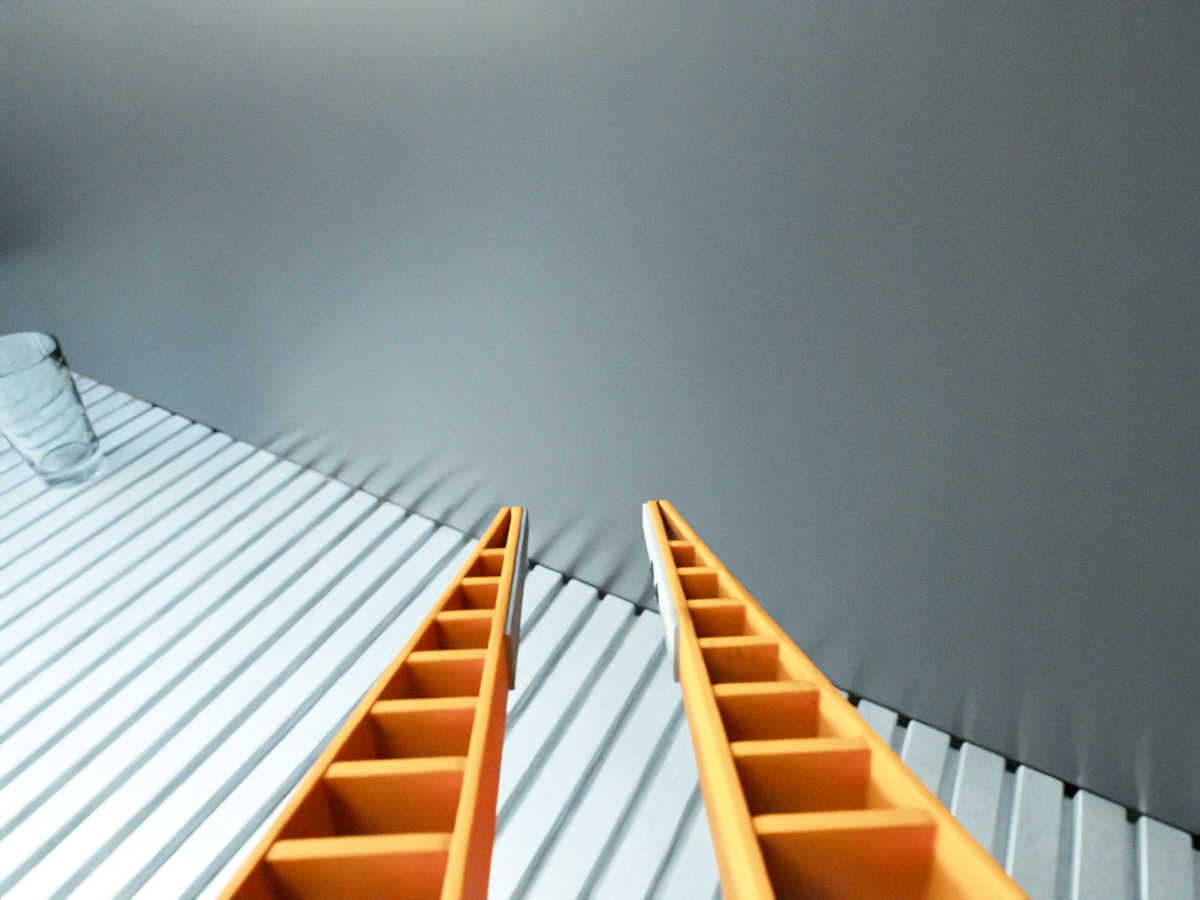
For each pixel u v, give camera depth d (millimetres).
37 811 458
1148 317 296
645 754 476
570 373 471
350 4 400
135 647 553
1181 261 280
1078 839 429
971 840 70
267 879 72
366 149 451
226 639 565
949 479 380
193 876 426
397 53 402
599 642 546
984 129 288
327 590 601
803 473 424
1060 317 312
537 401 501
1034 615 400
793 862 73
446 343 514
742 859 69
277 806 468
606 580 575
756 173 342
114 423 782
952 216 311
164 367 746
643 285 407
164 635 561
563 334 456
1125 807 548
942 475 381
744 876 69
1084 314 307
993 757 469
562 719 500
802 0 294
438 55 390
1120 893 406
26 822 453
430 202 450
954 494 383
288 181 502
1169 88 255
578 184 392
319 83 441
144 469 720
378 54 409
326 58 428
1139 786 429
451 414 556
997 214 302
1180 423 312
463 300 482
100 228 657
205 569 614
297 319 586
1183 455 318
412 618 568
